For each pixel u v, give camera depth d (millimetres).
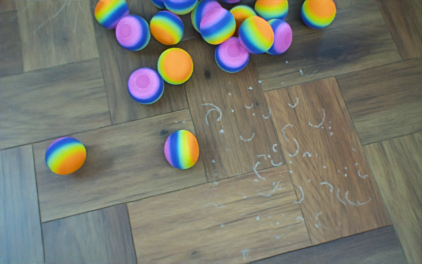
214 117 566
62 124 558
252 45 527
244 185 535
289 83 587
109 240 508
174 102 572
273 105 574
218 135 557
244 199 529
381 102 580
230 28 534
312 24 592
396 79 593
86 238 508
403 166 549
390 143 559
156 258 502
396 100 581
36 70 585
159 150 548
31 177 532
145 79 532
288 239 513
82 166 538
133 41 563
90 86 578
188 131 519
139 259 501
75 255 501
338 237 515
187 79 564
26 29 607
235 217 521
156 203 524
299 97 579
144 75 534
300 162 547
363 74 594
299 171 543
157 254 503
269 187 535
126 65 590
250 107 573
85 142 550
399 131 566
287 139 558
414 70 598
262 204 527
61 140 499
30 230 509
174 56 542
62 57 592
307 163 547
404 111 576
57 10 619
